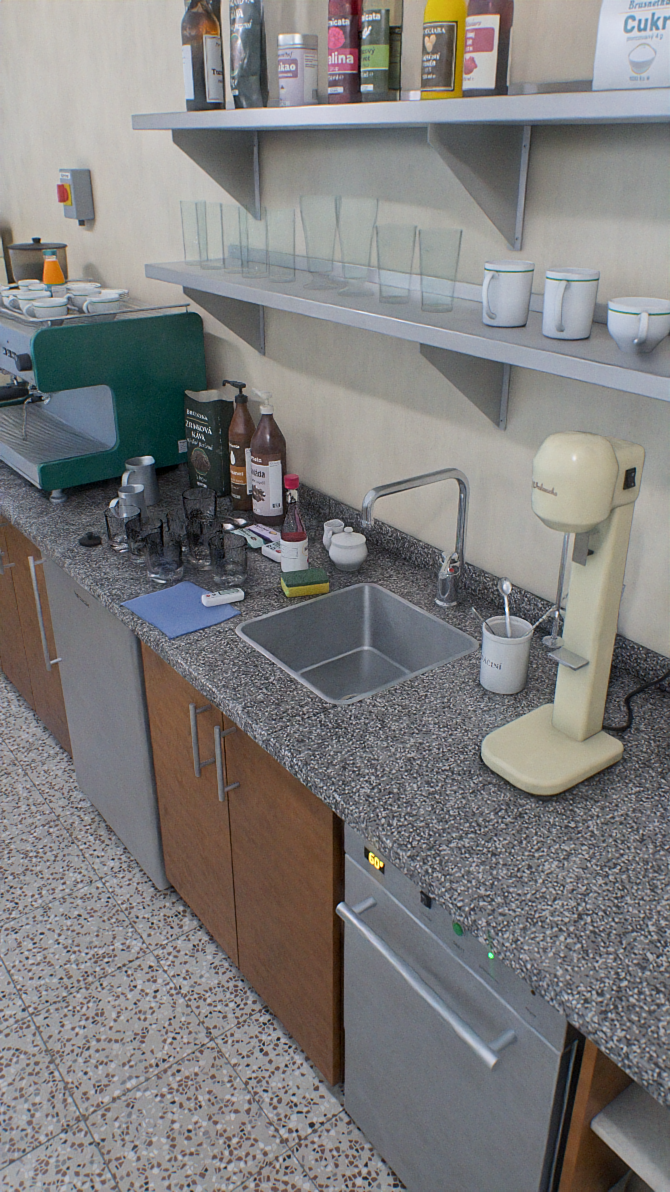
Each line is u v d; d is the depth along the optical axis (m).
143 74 2.484
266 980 1.899
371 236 1.911
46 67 2.968
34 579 2.332
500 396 1.726
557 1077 1.173
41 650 2.661
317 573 1.950
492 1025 1.258
